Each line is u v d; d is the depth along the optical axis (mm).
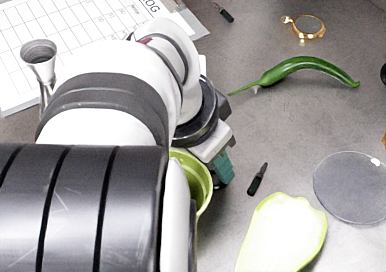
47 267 126
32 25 829
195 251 145
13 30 822
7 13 845
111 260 126
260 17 845
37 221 130
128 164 143
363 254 607
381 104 739
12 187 136
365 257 605
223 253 608
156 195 135
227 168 600
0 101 737
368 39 815
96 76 204
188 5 863
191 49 432
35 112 731
